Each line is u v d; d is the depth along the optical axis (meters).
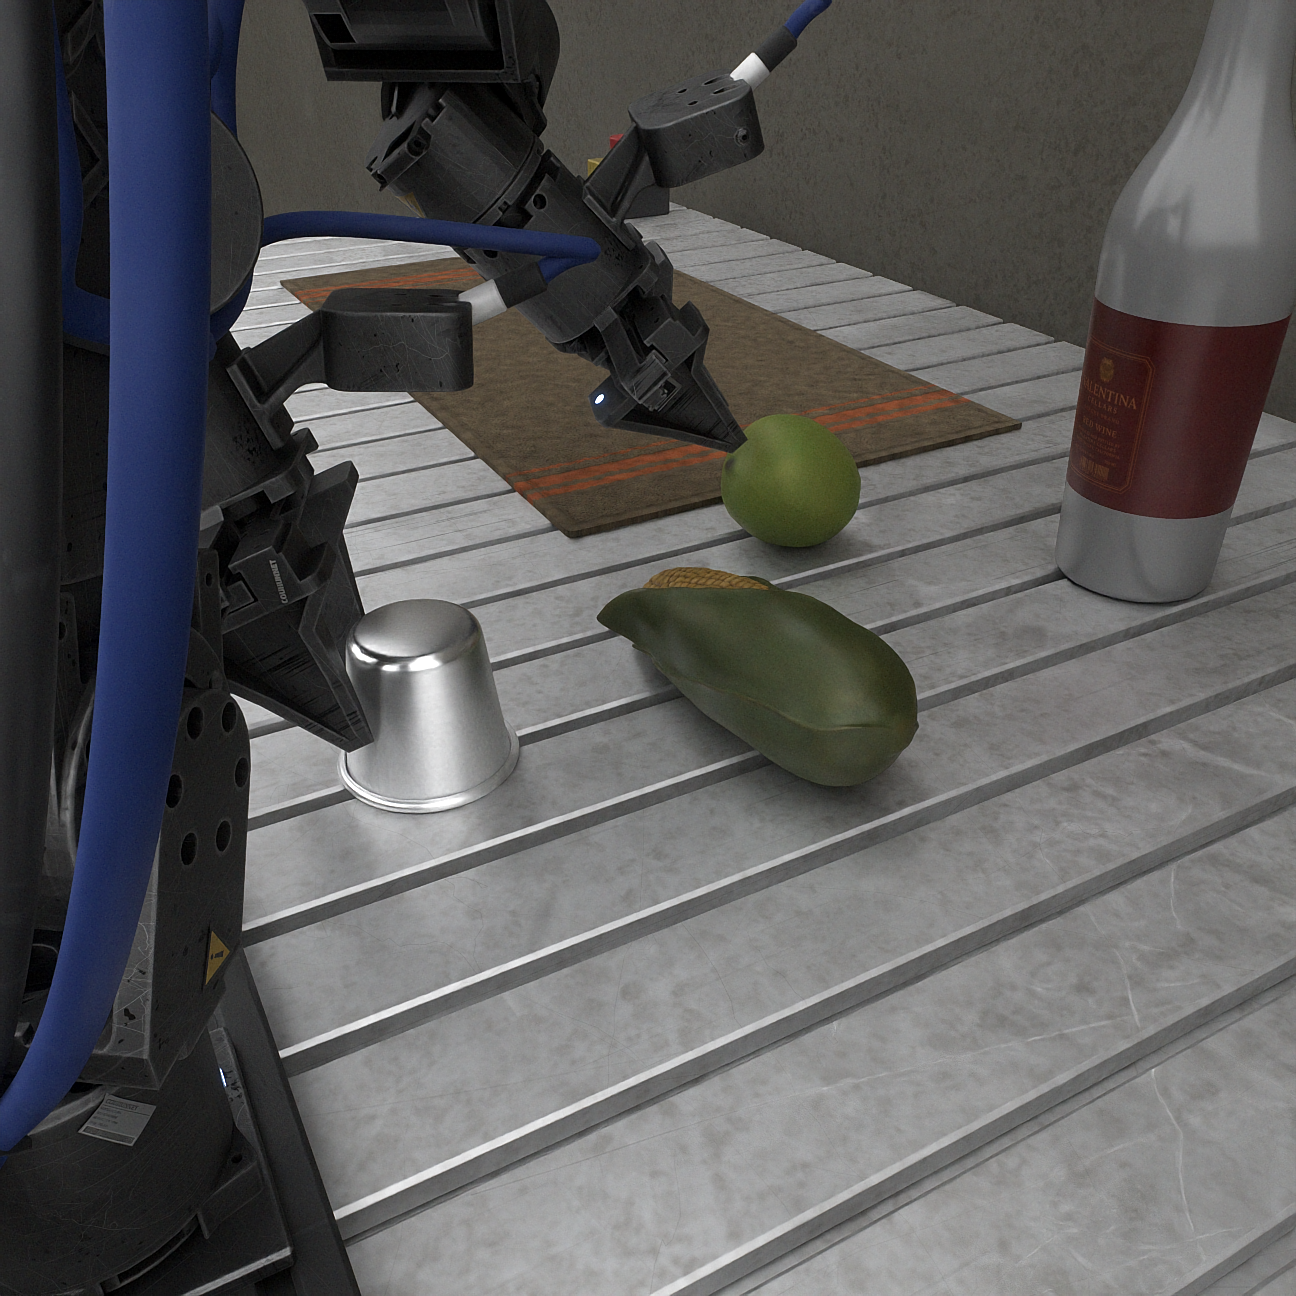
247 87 3.494
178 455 0.095
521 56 0.436
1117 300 0.513
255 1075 0.302
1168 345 0.502
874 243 1.222
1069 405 0.803
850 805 0.440
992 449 0.735
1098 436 0.543
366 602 0.574
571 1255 0.292
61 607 0.196
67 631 0.198
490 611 0.566
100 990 0.133
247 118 3.597
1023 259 1.052
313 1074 0.339
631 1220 0.300
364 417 0.789
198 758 0.222
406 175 0.461
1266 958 0.374
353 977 0.370
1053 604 0.568
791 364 0.865
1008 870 0.410
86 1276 0.237
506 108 0.471
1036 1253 0.292
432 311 0.372
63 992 0.133
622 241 0.503
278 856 0.418
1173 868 0.410
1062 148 0.985
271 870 0.412
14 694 0.117
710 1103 0.330
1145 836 0.424
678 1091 0.347
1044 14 0.967
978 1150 0.330
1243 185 0.471
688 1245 0.294
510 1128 0.323
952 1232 0.297
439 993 0.365
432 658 0.419
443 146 0.453
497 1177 0.311
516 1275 0.288
